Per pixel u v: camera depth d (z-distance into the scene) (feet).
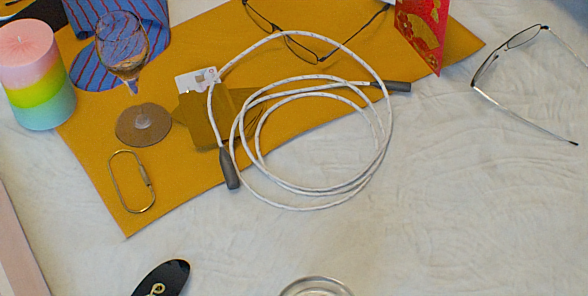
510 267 2.705
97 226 2.832
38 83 2.886
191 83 3.132
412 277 2.695
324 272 2.715
